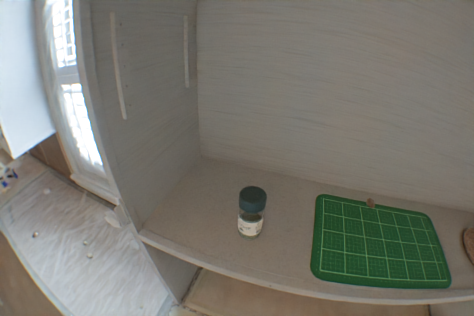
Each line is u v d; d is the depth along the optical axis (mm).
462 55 253
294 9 351
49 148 1057
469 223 369
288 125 492
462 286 225
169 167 467
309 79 420
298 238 390
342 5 315
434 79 312
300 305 643
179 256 359
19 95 584
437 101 331
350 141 460
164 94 390
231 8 385
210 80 492
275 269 332
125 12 224
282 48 403
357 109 417
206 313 609
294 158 532
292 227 414
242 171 573
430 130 369
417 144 399
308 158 520
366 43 339
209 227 407
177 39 378
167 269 526
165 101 399
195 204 459
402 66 332
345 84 399
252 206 327
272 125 505
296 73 423
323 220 427
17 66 526
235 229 406
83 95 223
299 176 556
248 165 589
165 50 354
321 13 339
